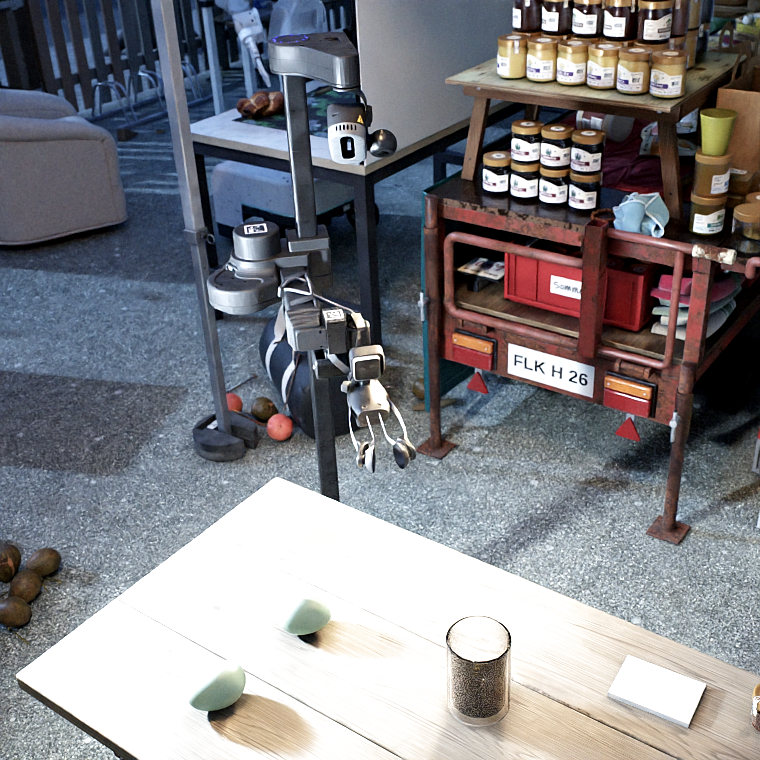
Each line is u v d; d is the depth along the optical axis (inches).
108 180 183.24
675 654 53.62
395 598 58.34
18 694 92.03
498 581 59.17
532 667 53.31
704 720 49.80
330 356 65.37
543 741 49.18
